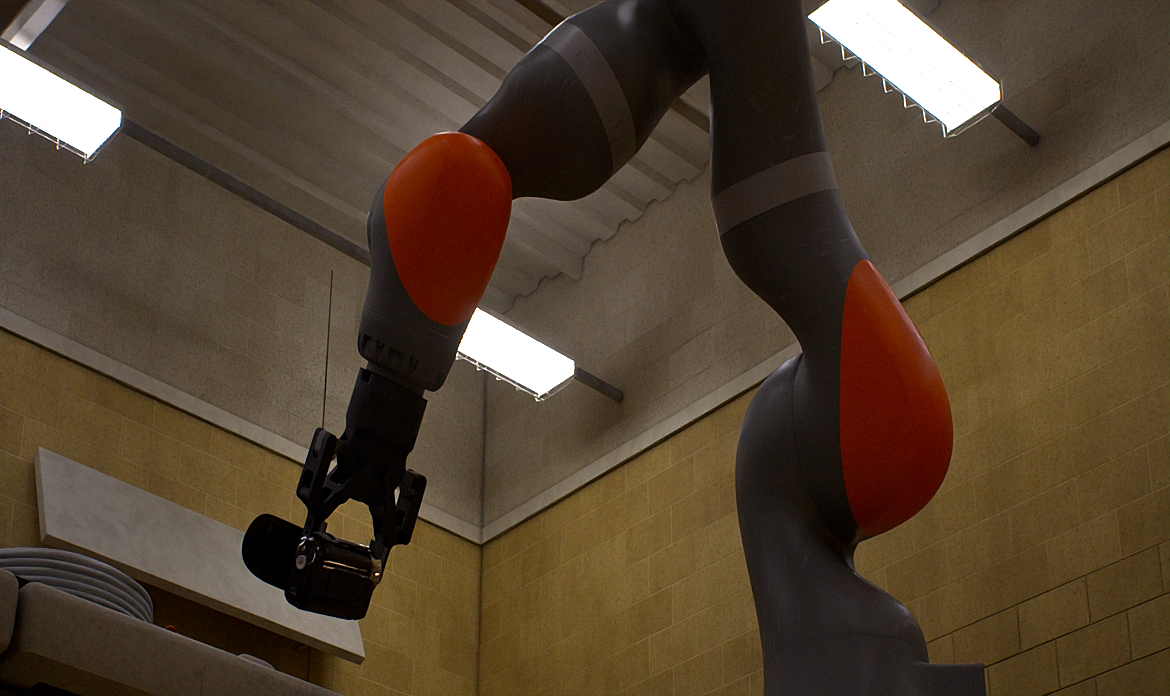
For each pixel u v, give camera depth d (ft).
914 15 33.629
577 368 43.648
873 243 39.483
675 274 44.148
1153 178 34.469
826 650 6.167
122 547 38.685
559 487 45.273
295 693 4.877
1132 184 34.794
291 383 44.412
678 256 44.231
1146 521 32.747
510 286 48.135
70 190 41.546
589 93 6.408
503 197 6.315
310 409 44.600
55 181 41.336
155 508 40.133
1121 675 32.348
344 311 46.171
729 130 6.601
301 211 45.935
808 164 6.602
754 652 39.110
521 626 45.201
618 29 6.502
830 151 41.189
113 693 4.565
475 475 47.752
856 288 6.503
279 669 41.986
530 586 45.326
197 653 4.703
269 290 44.706
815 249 6.536
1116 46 35.895
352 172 44.693
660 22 6.765
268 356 44.151
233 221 44.510
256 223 44.982
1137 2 35.779
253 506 42.690
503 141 6.576
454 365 48.279
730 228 6.664
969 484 35.922
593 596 43.463
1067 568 33.745
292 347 44.726
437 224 6.210
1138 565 32.645
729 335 42.176
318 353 45.235
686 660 40.589
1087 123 35.958
